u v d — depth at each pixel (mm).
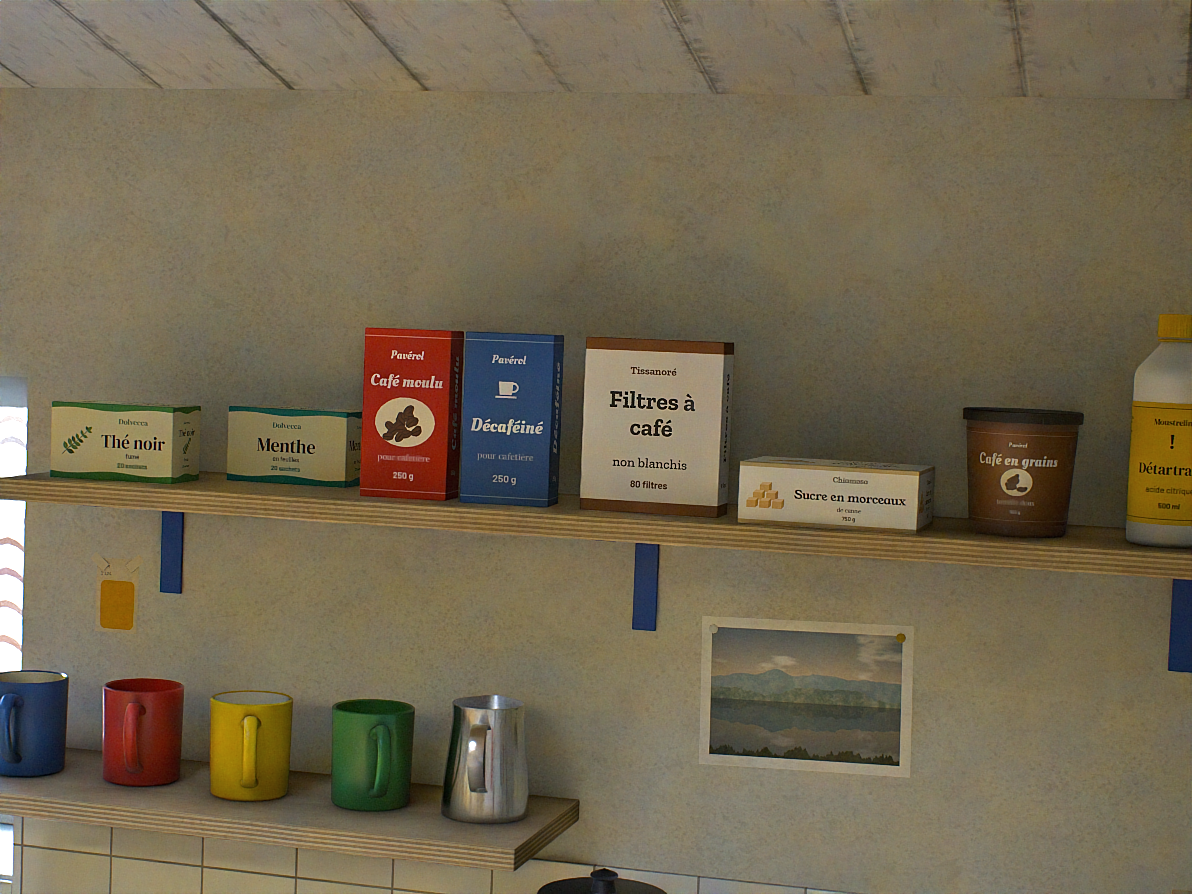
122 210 2237
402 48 2030
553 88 2097
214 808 2028
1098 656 1992
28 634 2290
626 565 2109
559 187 2110
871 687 2049
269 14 1976
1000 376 2004
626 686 2115
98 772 2163
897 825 2050
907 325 2025
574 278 2110
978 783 2027
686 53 1966
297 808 2042
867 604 2048
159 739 2105
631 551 2107
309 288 2185
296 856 2207
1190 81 1904
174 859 2245
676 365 1908
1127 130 1964
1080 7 1768
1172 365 1788
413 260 2154
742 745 2083
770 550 1845
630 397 1921
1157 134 1957
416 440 1977
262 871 2218
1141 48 1841
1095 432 1984
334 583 2193
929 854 2043
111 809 2025
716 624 2087
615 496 1928
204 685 2237
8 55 2164
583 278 2108
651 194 2086
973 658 2023
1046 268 1989
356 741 2032
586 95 2098
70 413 2058
